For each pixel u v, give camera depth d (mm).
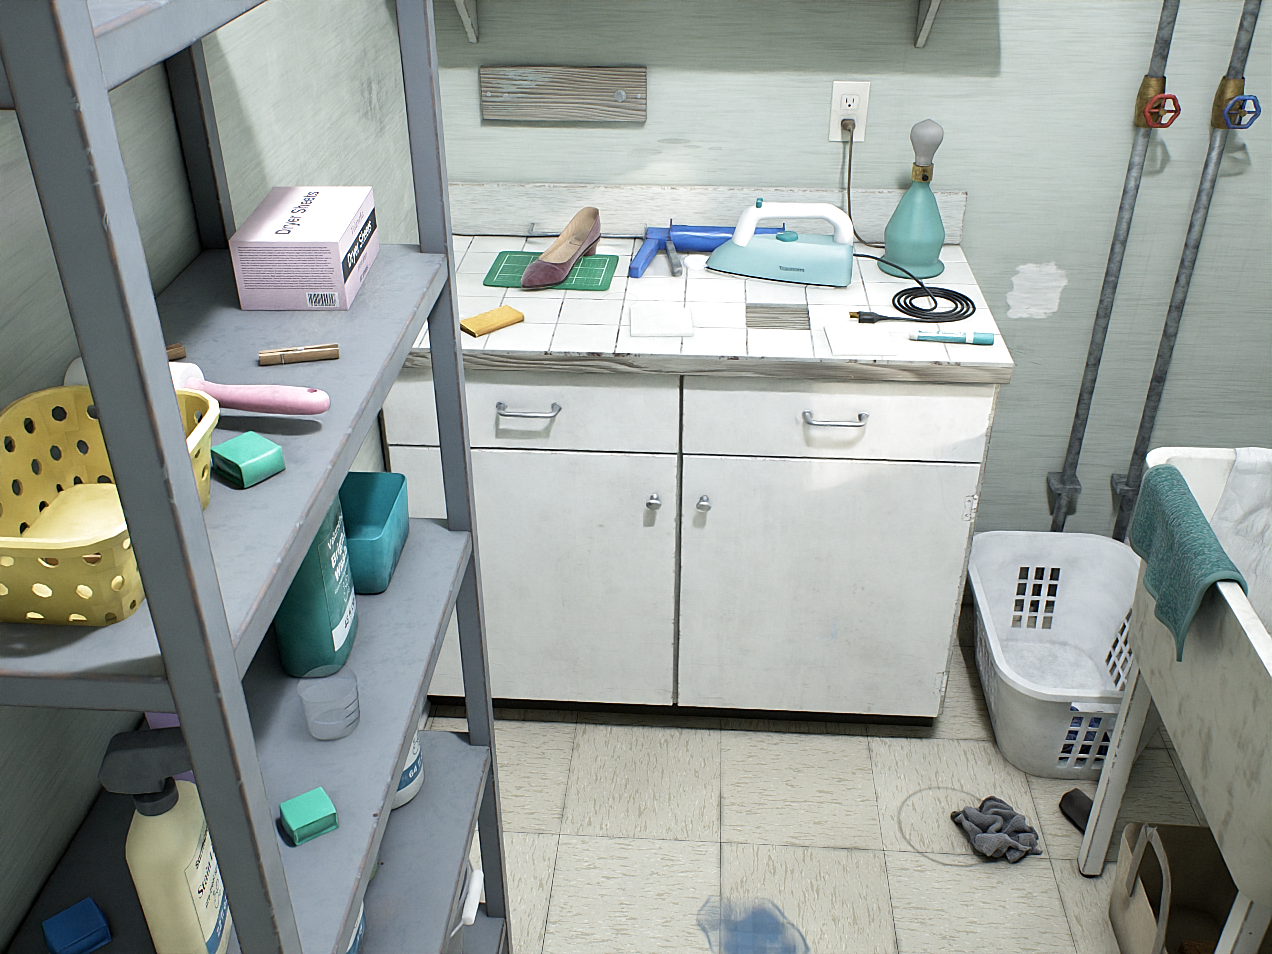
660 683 2416
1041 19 2214
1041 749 2353
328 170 1844
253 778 812
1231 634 1526
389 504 1548
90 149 574
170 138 1303
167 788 929
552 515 2222
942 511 2161
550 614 2343
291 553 880
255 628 813
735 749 2480
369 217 1324
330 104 1844
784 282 2253
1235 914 1568
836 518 2184
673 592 2296
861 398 2055
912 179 2235
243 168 1509
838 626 2311
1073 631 2735
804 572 2251
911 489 2141
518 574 2298
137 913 1058
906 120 2325
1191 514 1639
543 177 2433
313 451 989
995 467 2712
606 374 2064
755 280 2273
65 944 1005
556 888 2182
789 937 2091
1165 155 2327
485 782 1735
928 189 2241
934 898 2160
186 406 912
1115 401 2607
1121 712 2011
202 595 719
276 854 862
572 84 2311
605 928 2109
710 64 2295
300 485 944
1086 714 2274
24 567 760
